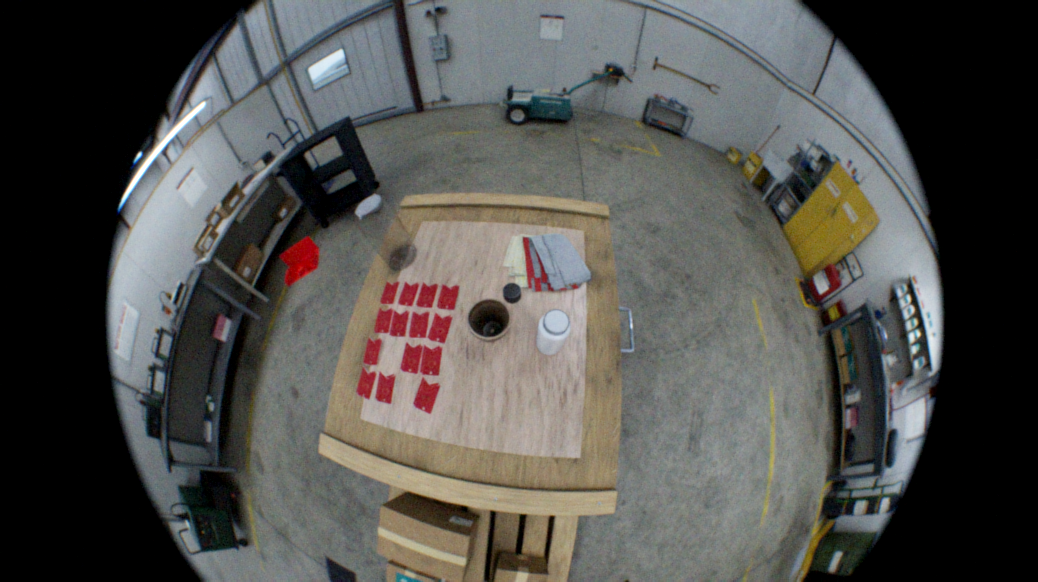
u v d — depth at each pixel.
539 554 0.829
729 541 0.773
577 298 0.733
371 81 2.437
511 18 1.670
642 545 0.894
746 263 1.791
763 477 0.957
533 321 0.700
